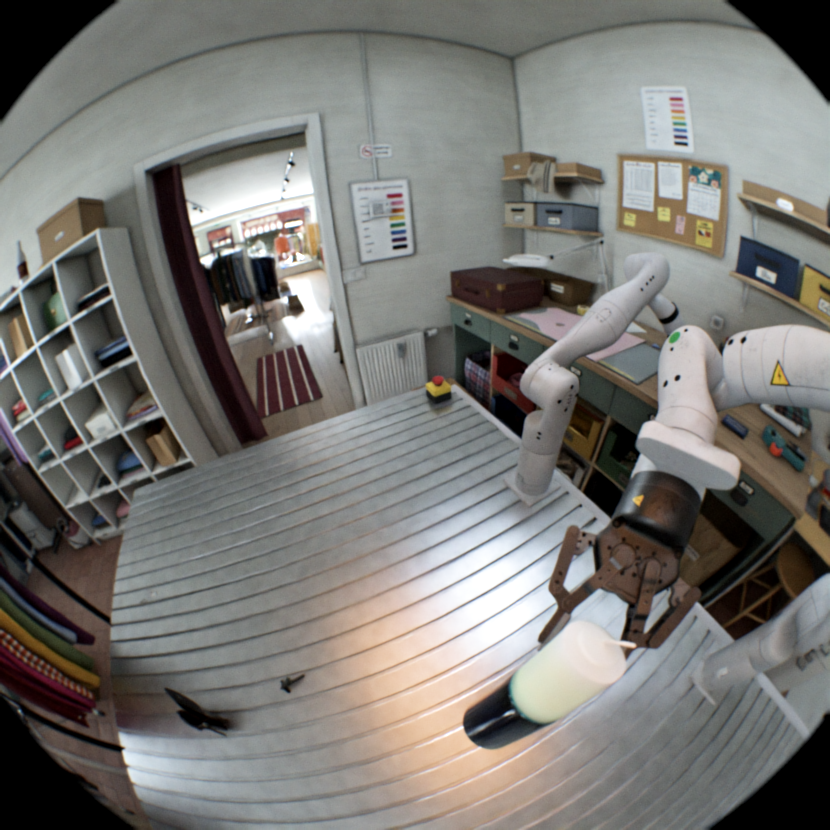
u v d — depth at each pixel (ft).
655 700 0.897
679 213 3.403
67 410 3.142
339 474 2.772
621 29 1.632
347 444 3.115
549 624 0.618
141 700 0.833
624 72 2.454
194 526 2.264
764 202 1.544
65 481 3.873
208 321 5.492
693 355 0.758
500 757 0.868
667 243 3.940
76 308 2.796
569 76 3.460
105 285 2.936
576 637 0.486
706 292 3.608
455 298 6.564
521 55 3.899
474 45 3.687
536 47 3.396
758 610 2.296
